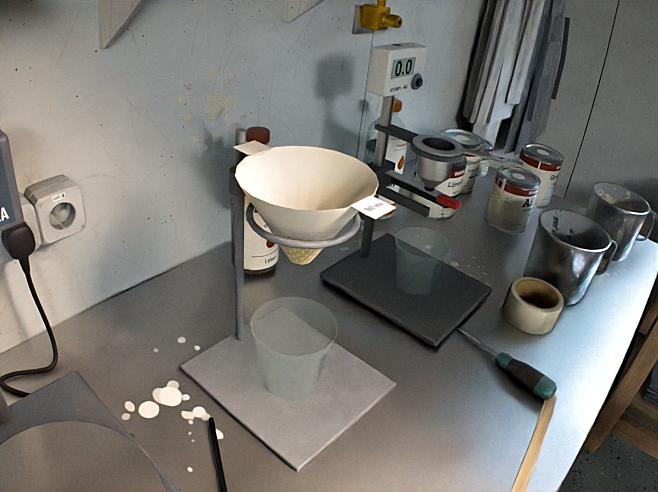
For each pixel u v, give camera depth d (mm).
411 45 750
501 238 1086
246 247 857
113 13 560
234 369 700
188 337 752
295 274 909
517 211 1077
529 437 649
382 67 714
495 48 1304
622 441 1695
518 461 615
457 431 654
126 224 779
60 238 638
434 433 649
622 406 1503
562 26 1664
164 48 691
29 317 698
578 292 889
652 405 1571
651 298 1949
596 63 1779
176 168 810
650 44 1600
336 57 985
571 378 749
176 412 634
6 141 383
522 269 994
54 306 729
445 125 1478
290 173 589
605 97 1807
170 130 767
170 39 691
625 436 1550
